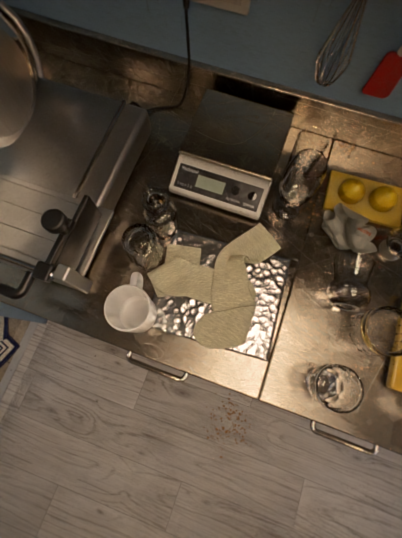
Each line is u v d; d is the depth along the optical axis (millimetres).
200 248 662
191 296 625
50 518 1277
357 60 576
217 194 663
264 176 637
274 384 593
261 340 615
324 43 539
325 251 664
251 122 672
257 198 653
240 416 1376
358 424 574
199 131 666
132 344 613
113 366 1433
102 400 1394
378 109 652
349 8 478
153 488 1303
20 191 577
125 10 643
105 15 669
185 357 607
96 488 1304
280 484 1307
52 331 1475
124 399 1396
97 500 1293
